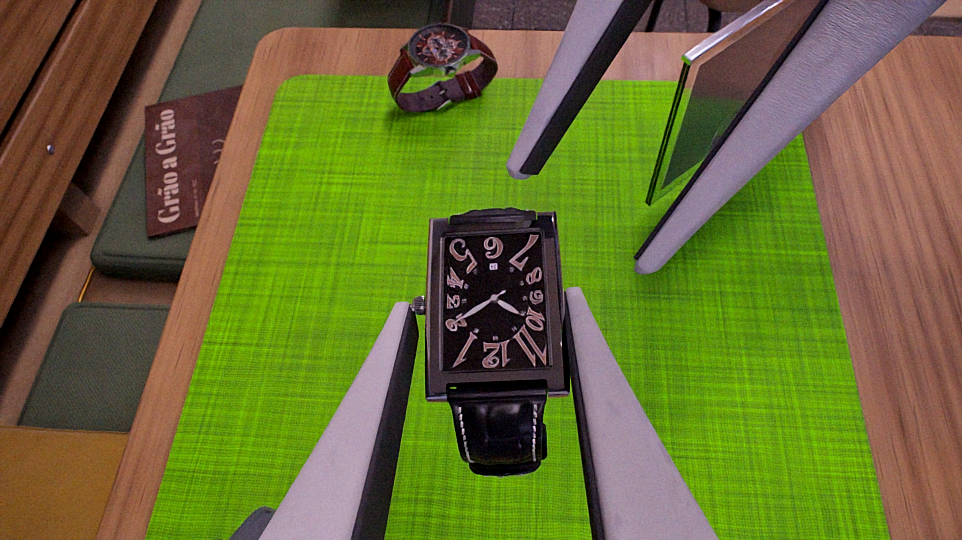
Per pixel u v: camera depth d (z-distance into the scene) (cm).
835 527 34.6
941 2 12.5
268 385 39.6
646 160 46.7
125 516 36.4
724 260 42.6
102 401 70.6
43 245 86.8
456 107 49.9
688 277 42.1
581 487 36.1
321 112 50.2
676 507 10.4
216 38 97.5
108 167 92.8
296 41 54.3
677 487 10.8
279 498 36.4
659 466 11.2
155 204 82.3
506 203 45.4
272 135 49.2
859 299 41.0
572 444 37.2
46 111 75.2
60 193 76.8
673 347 39.8
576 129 48.4
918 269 41.9
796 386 38.3
